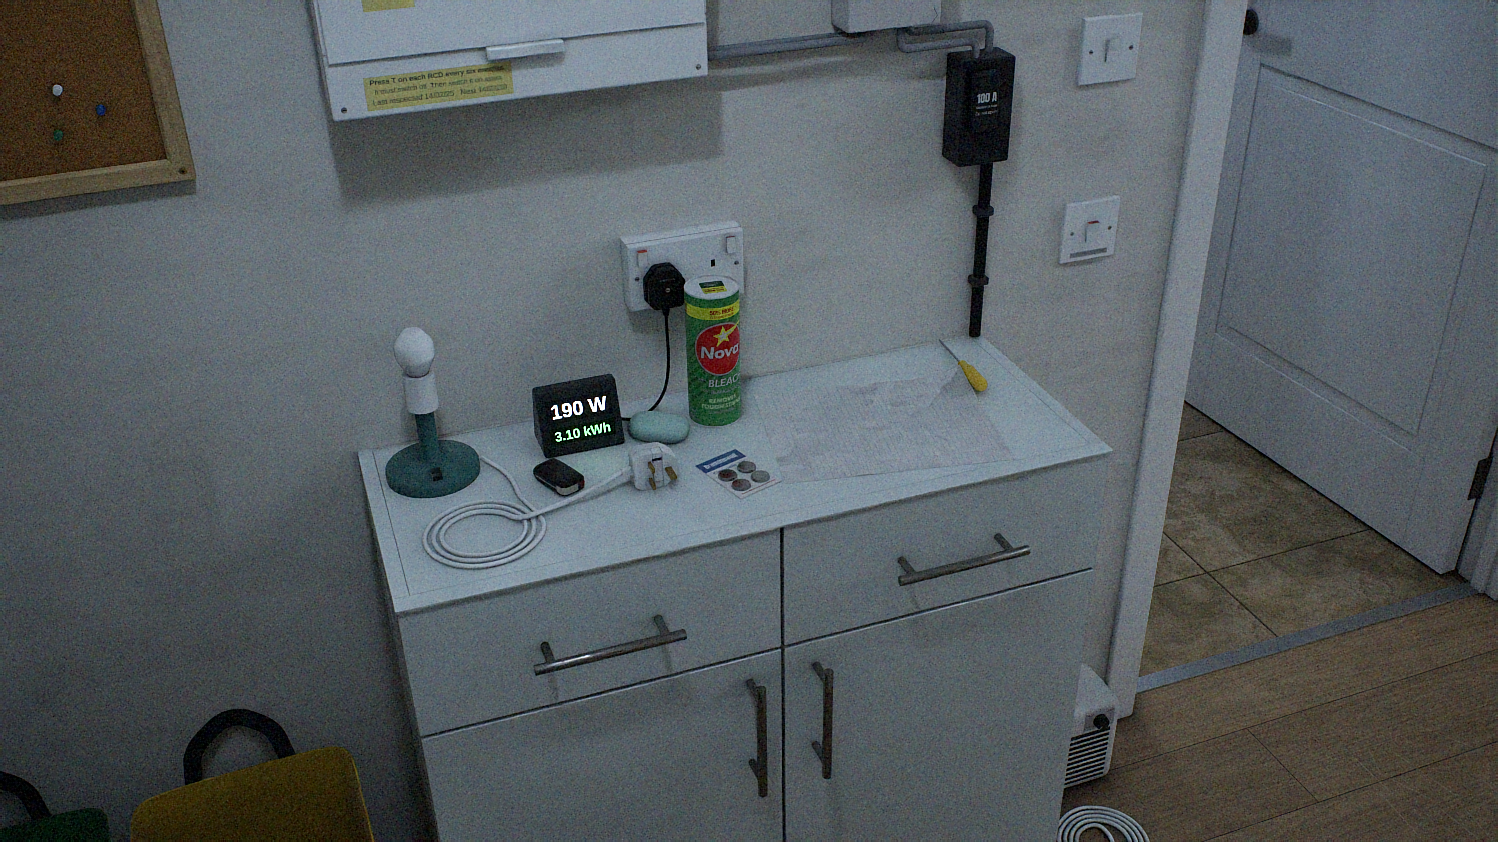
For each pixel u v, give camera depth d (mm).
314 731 1858
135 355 1530
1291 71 2830
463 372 1681
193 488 1630
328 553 1736
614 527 1532
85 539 1612
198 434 1600
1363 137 2699
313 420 1642
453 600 1426
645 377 1775
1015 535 1670
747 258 1744
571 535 1520
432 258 1598
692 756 1658
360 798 1771
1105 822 2224
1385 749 2358
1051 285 1935
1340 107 2740
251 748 1836
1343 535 2904
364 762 1913
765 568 1557
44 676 1678
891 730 1760
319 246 1544
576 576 1470
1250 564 2821
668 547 1498
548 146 1582
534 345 1698
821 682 1675
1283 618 2669
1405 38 2553
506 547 1493
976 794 1882
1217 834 2202
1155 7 1777
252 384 1594
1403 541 2838
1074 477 1659
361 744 1896
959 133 1712
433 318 1634
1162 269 1992
